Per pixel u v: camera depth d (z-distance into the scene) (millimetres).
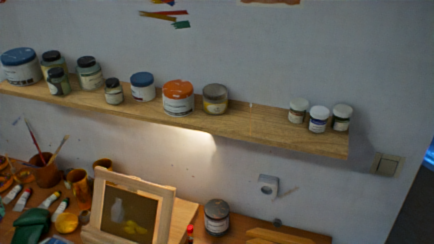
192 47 1065
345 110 963
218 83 1072
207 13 991
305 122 1030
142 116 1063
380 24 873
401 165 1071
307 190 1251
